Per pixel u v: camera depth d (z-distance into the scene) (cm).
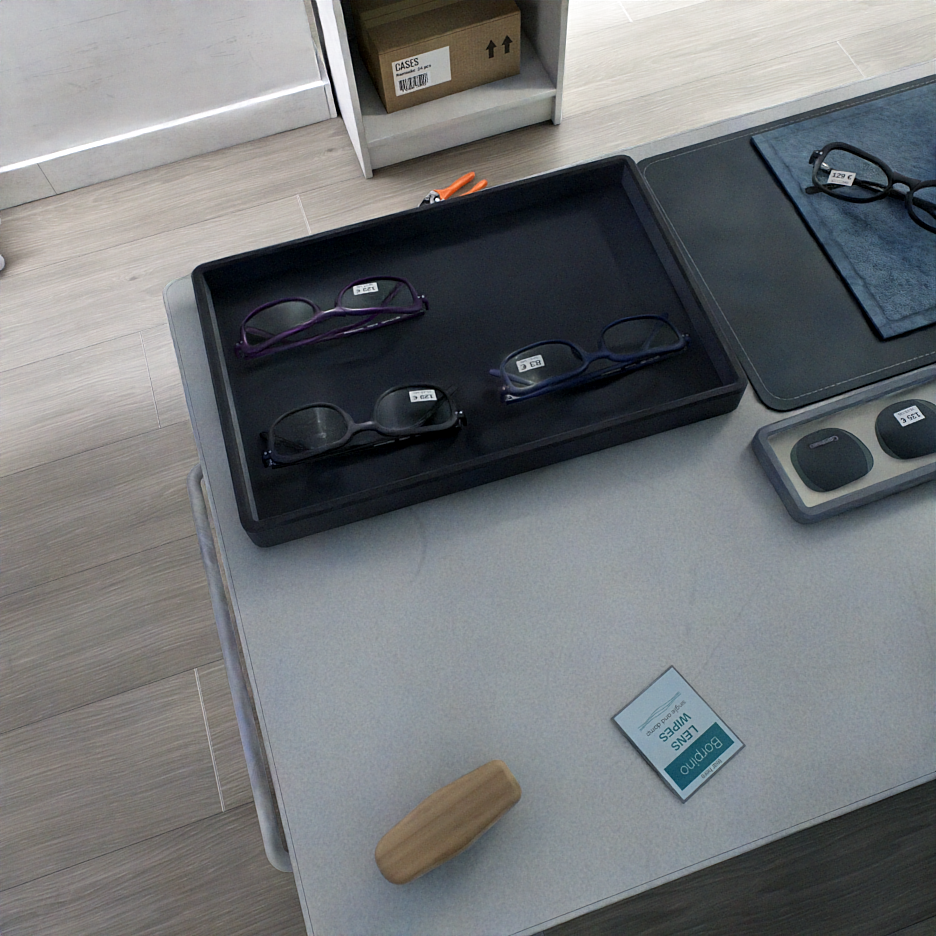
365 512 56.8
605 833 49.1
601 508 57.6
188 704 143.4
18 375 172.7
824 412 58.4
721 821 49.1
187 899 130.9
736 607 54.3
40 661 147.6
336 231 64.8
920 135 69.7
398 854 46.1
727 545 56.1
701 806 49.5
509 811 49.8
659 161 70.1
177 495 159.9
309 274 66.2
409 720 52.2
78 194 192.7
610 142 192.6
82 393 170.3
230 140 195.3
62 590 152.9
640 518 57.2
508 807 47.1
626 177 67.2
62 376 172.2
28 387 171.4
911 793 132.9
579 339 62.6
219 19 172.4
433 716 52.3
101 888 132.1
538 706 52.3
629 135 193.2
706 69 201.0
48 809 137.3
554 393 60.8
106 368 172.5
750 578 55.1
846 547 55.7
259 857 133.0
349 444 59.8
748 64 201.2
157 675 145.7
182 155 194.6
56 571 154.5
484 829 46.7
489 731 51.8
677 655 53.2
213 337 61.3
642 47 205.0
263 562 57.0
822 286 64.2
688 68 201.4
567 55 205.0
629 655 53.3
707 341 60.9
